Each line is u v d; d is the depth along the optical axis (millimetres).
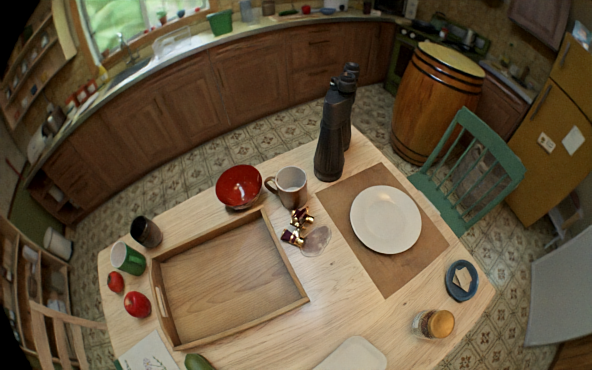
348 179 621
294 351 368
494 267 1135
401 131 1474
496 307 965
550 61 750
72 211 1147
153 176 1557
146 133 1252
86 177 1027
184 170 1591
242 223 521
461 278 426
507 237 1260
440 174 1602
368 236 508
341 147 529
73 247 1055
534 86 1054
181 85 1187
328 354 366
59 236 875
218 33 1097
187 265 455
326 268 479
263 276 455
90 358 522
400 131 1486
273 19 1294
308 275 469
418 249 499
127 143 1179
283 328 398
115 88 846
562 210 1148
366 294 443
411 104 1251
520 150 1109
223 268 460
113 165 1190
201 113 1462
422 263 479
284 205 553
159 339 336
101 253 440
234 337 377
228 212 555
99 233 1195
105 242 1160
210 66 1219
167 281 425
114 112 944
